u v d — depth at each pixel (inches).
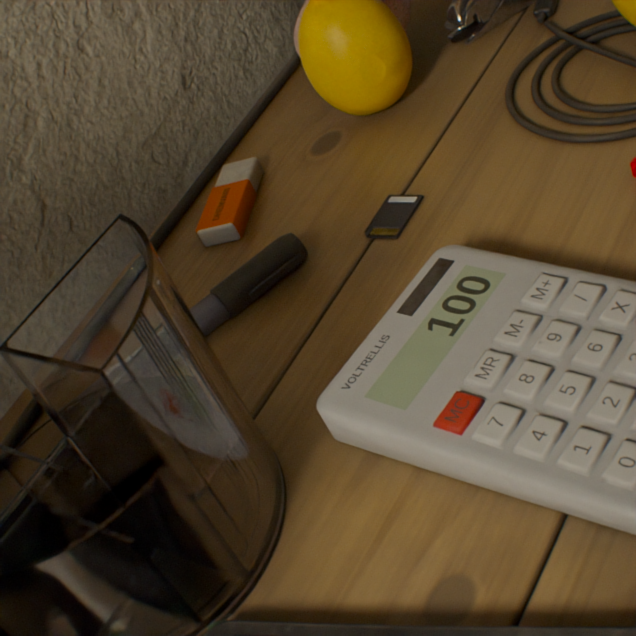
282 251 20.37
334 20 22.22
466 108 22.78
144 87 26.37
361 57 22.37
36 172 23.93
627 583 13.05
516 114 21.56
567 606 13.16
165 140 27.09
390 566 14.74
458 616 13.70
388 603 14.29
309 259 20.92
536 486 14.12
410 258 19.69
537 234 18.78
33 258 24.04
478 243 19.24
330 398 16.58
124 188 26.11
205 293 21.46
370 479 16.10
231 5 28.65
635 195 18.50
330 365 18.38
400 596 14.30
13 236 23.55
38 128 23.87
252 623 14.16
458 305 17.07
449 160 21.56
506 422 14.89
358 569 14.92
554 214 19.00
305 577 15.18
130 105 26.05
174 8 26.97
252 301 20.40
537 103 21.62
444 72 24.30
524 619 13.28
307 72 23.26
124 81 25.83
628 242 17.69
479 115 22.37
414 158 22.11
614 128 20.19
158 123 26.85
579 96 21.46
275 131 25.32
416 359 16.53
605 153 19.72
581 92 21.54
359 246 20.59
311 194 22.63
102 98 25.32
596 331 15.51
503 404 15.28
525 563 13.90
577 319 15.95
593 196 18.94
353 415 16.16
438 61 24.80
